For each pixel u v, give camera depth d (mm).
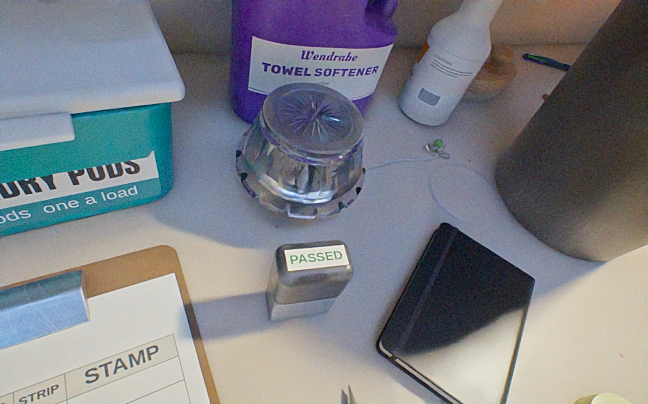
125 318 255
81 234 289
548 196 364
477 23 386
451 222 386
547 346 324
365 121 454
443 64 411
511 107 553
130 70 224
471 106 530
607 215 329
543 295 357
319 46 333
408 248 353
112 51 231
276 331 279
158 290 272
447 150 457
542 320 339
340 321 295
